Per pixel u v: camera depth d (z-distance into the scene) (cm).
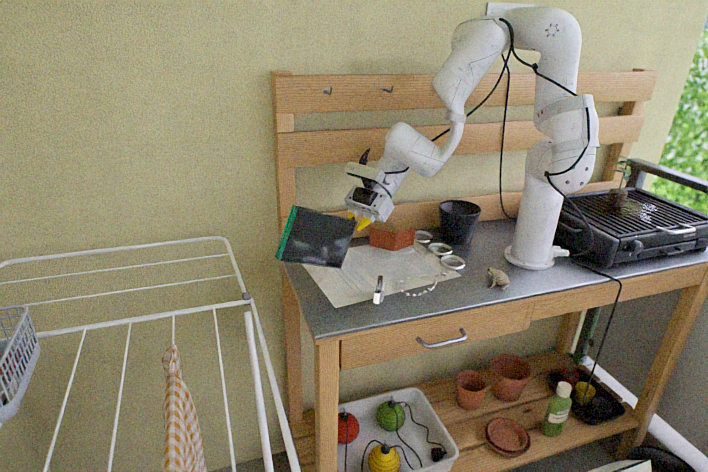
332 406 101.0
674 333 139.8
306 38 107.7
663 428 164.2
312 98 107.0
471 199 135.4
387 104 113.8
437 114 127.7
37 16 89.4
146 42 97.3
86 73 96.0
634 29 137.8
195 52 101.2
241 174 116.3
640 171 156.2
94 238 110.9
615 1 131.4
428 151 98.8
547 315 113.4
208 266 124.0
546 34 89.6
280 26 104.7
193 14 98.0
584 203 134.6
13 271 107.9
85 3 91.0
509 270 114.3
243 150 113.9
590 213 127.8
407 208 129.1
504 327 109.2
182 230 117.3
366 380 163.3
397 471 131.7
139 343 126.9
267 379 147.8
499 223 140.2
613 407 160.3
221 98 107.0
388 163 104.7
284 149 109.9
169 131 106.3
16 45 90.2
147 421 139.0
